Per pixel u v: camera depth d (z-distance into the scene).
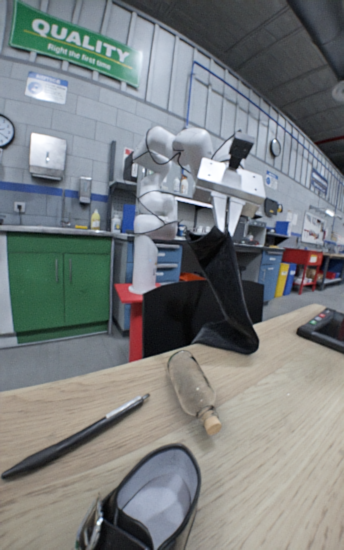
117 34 1.626
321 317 0.456
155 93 2.004
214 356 0.299
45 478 0.112
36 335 1.378
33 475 0.111
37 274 1.261
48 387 0.202
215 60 2.285
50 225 1.720
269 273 2.614
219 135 2.608
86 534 0.061
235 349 0.314
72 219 1.815
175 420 0.182
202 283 0.496
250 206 0.370
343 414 0.186
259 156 3.156
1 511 0.085
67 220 1.792
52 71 1.422
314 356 0.310
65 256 1.341
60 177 1.625
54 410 0.174
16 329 1.241
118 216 1.866
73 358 1.280
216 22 3.162
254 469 0.135
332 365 0.284
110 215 1.963
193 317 0.487
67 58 1.452
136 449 0.148
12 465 0.114
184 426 0.176
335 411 0.192
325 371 0.268
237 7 2.739
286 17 2.737
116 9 1.534
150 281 0.756
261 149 3.154
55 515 0.090
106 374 0.237
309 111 5.628
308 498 0.107
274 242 3.834
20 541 0.076
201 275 2.889
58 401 0.186
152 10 2.976
